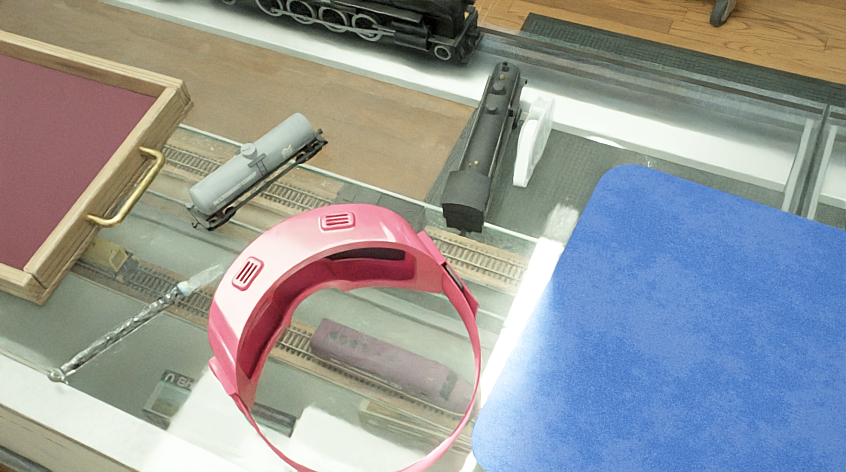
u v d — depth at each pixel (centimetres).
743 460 55.2
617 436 56.9
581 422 57.7
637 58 208.6
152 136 74.9
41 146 76.8
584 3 222.6
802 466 54.7
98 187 70.3
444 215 66.2
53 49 80.9
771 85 199.4
